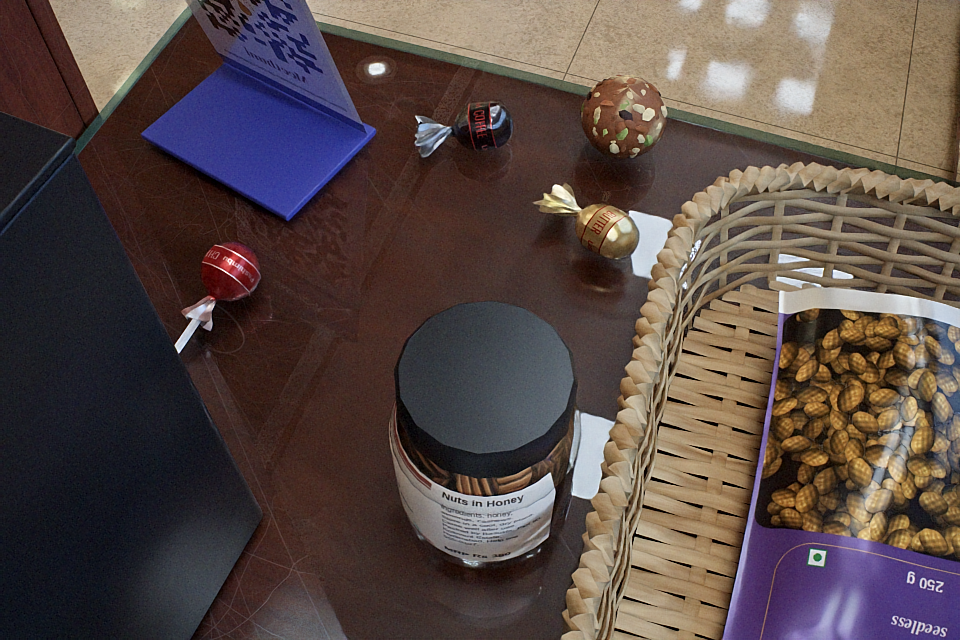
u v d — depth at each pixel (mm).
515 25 1808
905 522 322
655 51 1768
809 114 1678
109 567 268
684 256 364
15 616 232
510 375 295
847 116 1676
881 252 406
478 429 284
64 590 250
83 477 241
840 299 368
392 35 1792
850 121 1669
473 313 308
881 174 384
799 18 1825
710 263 407
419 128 469
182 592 320
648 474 369
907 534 321
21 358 202
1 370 198
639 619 343
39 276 199
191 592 327
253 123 481
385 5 1842
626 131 445
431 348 300
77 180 200
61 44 459
